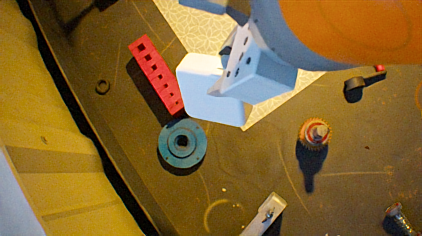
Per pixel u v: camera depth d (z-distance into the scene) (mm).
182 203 776
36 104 617
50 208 453
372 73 808
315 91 821
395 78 826
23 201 371
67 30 851
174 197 778
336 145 799
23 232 364
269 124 808
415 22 153
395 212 722
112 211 644
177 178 786
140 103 817
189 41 842
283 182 784
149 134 804
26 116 551
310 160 793
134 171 771
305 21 212
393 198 775
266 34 264
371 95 819
